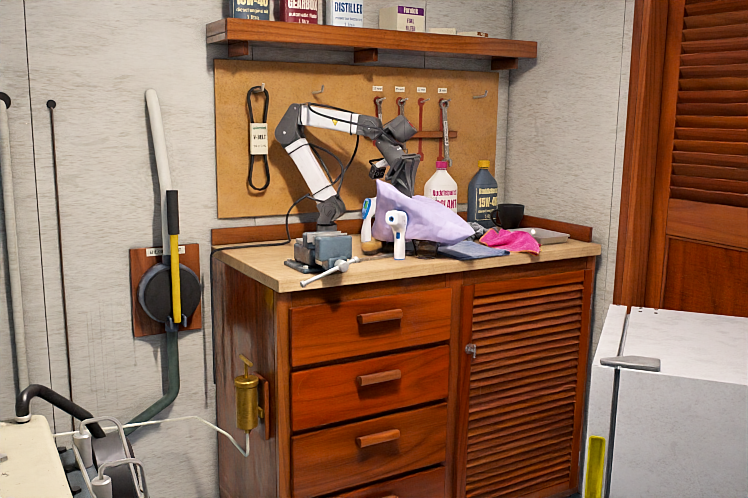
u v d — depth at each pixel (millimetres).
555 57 2493
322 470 1945
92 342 2112
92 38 1973
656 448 1330
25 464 920
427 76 2508
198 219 2207
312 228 2384
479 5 2583
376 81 2413
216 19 2131
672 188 2225
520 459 2315
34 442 982
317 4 2165
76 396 2115
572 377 2377
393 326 1980
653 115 2217
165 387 2245
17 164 1934
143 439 2238
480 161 2556
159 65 2073
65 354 2079
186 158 2158
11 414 2033
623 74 2250
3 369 2002
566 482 2445
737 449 1278
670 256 2262
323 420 1920
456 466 2188
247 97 2172
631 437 1344
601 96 2333
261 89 2153
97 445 1157
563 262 2289
